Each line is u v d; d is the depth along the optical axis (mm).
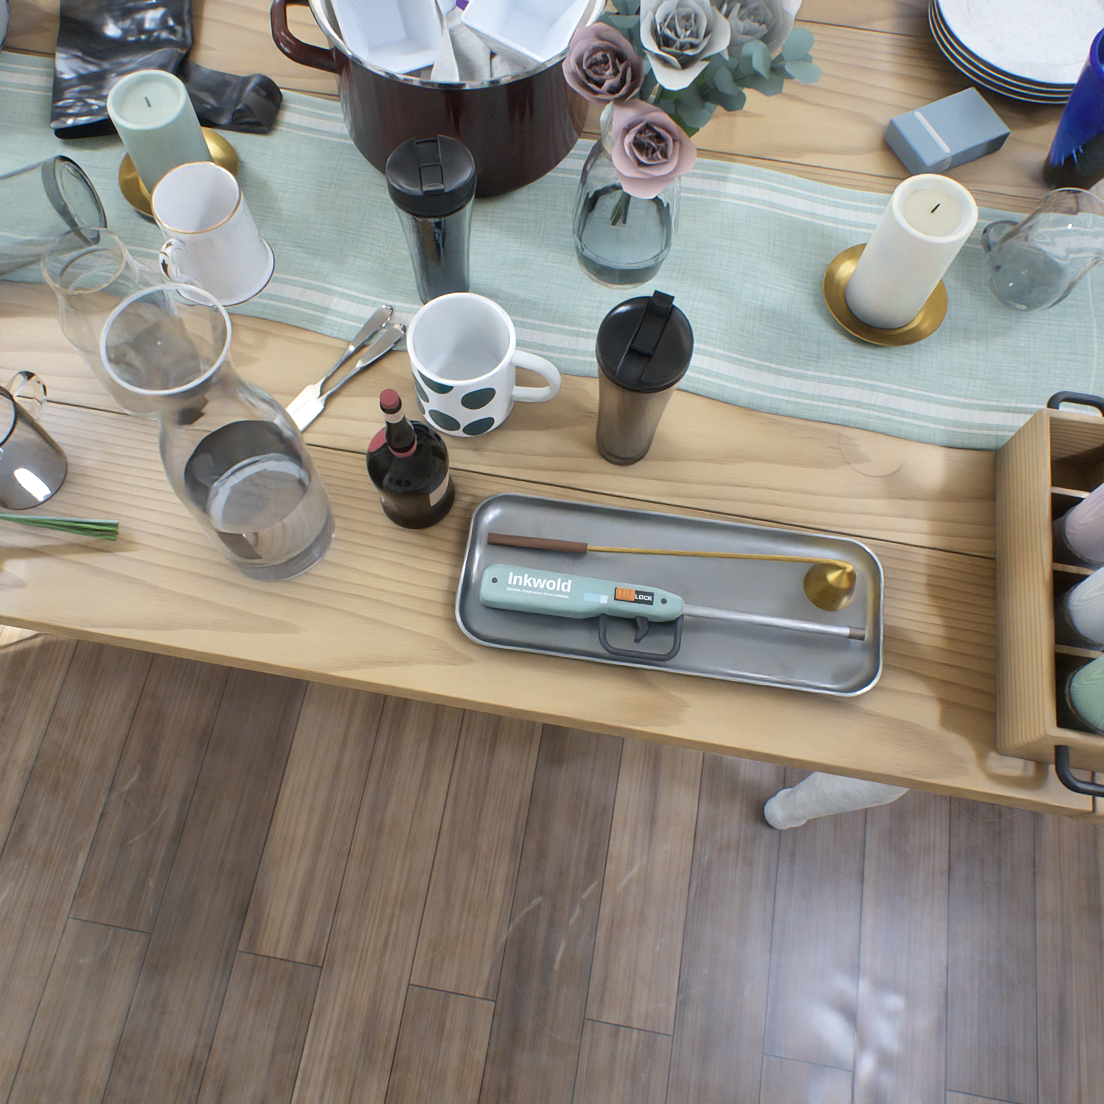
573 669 737
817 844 1416
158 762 1448
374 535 775
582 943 1363
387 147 855
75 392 820
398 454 694
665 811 1431
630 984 1345
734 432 813
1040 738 658
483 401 755
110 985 1336
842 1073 1308
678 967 1353
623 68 593
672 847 1412
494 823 1421
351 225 886
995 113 914
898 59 971
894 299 808
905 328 848
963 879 1401
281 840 1409
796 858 1408
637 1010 1333
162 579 760
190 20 960
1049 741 659
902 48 976
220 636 743
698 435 812
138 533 773
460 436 803
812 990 1345
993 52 919
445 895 1384
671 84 571
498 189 882
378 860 1400
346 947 1357
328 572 763
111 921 1366
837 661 738
